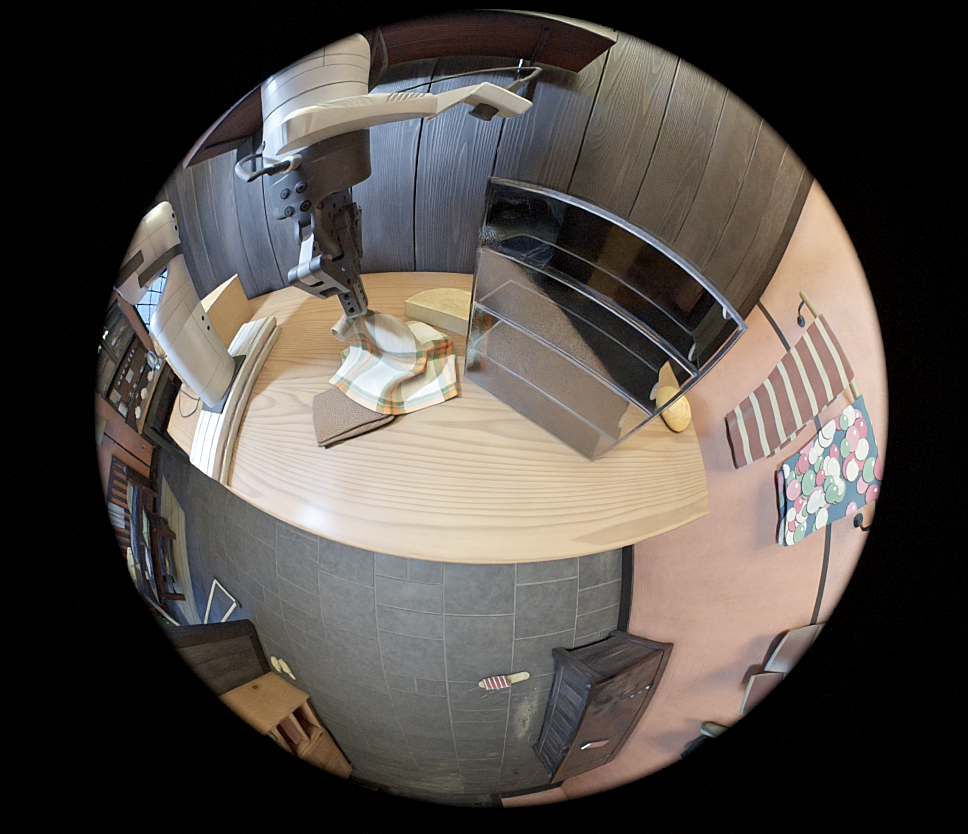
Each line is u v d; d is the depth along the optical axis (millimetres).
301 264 81
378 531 184
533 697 412
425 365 254
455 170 220
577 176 215
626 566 824
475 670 529
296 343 274
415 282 372
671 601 460
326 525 174
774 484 216
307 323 297
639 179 180
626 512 225
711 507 474
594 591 791
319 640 419
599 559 878
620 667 309
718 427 512
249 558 503
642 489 241
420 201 268
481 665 551
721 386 503
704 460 561
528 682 489
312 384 246
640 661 283
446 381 268
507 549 195
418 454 229
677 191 162
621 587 793
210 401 137
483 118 53
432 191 253
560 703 296
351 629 535
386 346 225
